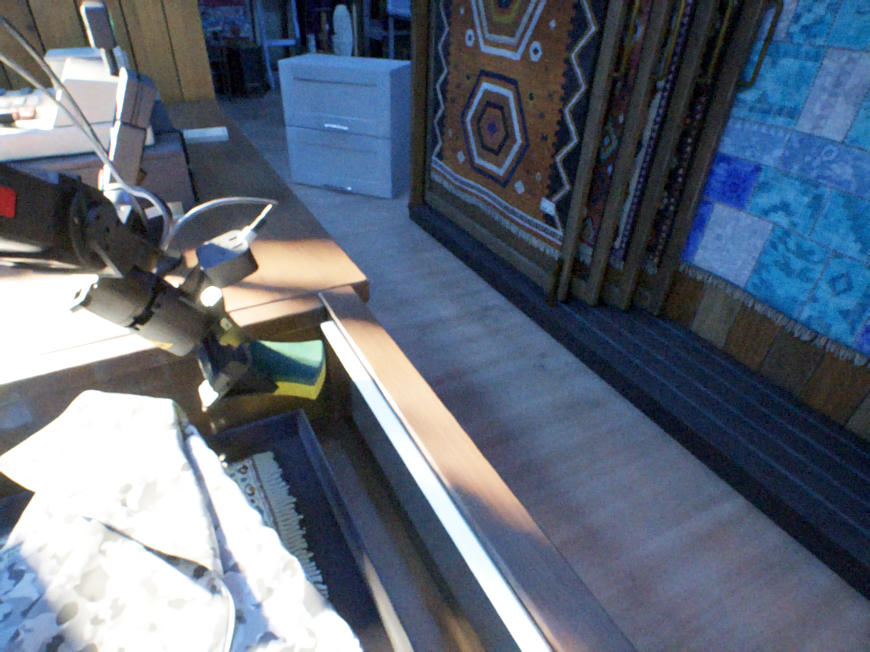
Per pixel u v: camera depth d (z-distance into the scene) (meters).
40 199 0.334
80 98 0.816
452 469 0.482
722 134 1.750
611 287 2.179
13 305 0.696
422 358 2.075
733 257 1.832
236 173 1.129
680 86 1.682
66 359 0.605
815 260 1.591
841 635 1.231
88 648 0.347
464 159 2.608
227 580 0.389
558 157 2.008
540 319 2.239
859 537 1.342
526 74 2.050
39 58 0.369
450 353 2.103
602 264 2.072
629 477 1.607
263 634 0.358
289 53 6.623
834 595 1.309
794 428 1.645
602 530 1.456
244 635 0.358
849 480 1.490
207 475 0.459
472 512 0.444
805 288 1.636
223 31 5.798
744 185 1.734
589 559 1.384
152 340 0.476
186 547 0.391
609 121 1.866
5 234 0.308
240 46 5.563
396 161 3.353
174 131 0.918
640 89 1.710
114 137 0.659
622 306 2.150
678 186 1.886
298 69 3.189
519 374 2.002
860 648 1.208
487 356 2.090
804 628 1.243
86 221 0.369
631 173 1.946
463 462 0.489
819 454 1.569
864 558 1.294
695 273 1.980
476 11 2.235
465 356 2.089
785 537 1.441
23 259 0.348
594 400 1.888
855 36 1.373
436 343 2.157
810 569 1.365
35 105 0.930
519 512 0.445
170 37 1.581
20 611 0.370
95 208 0.374
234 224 0.914
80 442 0.498
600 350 1.980
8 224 0.310
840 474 1.508
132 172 0.685
